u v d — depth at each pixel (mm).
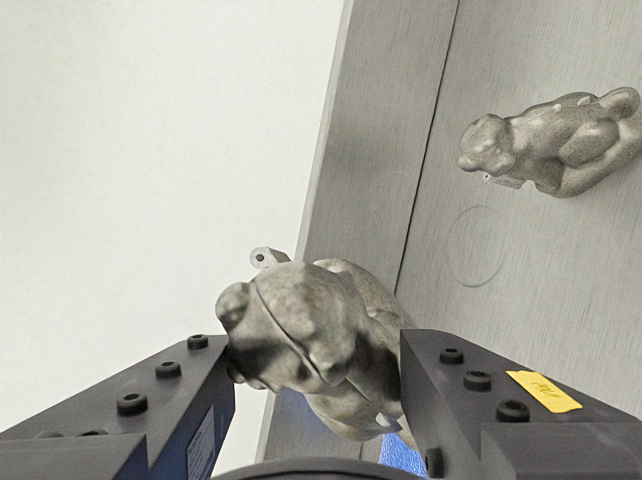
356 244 474
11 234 369
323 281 120
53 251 383
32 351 390
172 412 93
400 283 499
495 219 392
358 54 439
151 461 76
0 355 381
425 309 457
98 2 367
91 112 378
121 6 374
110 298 408
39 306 386
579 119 285
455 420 86
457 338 134
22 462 65
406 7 452
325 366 111
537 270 348
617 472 60
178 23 393
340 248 467
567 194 328
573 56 346
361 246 477
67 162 377
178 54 397
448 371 110
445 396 96
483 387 98
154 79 393
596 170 306
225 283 449
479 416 88
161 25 388
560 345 323
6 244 369
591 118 285
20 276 377
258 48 424
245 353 118
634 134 289
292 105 446
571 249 326
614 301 295
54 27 358
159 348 433
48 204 376
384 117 463
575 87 341
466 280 412
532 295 349
